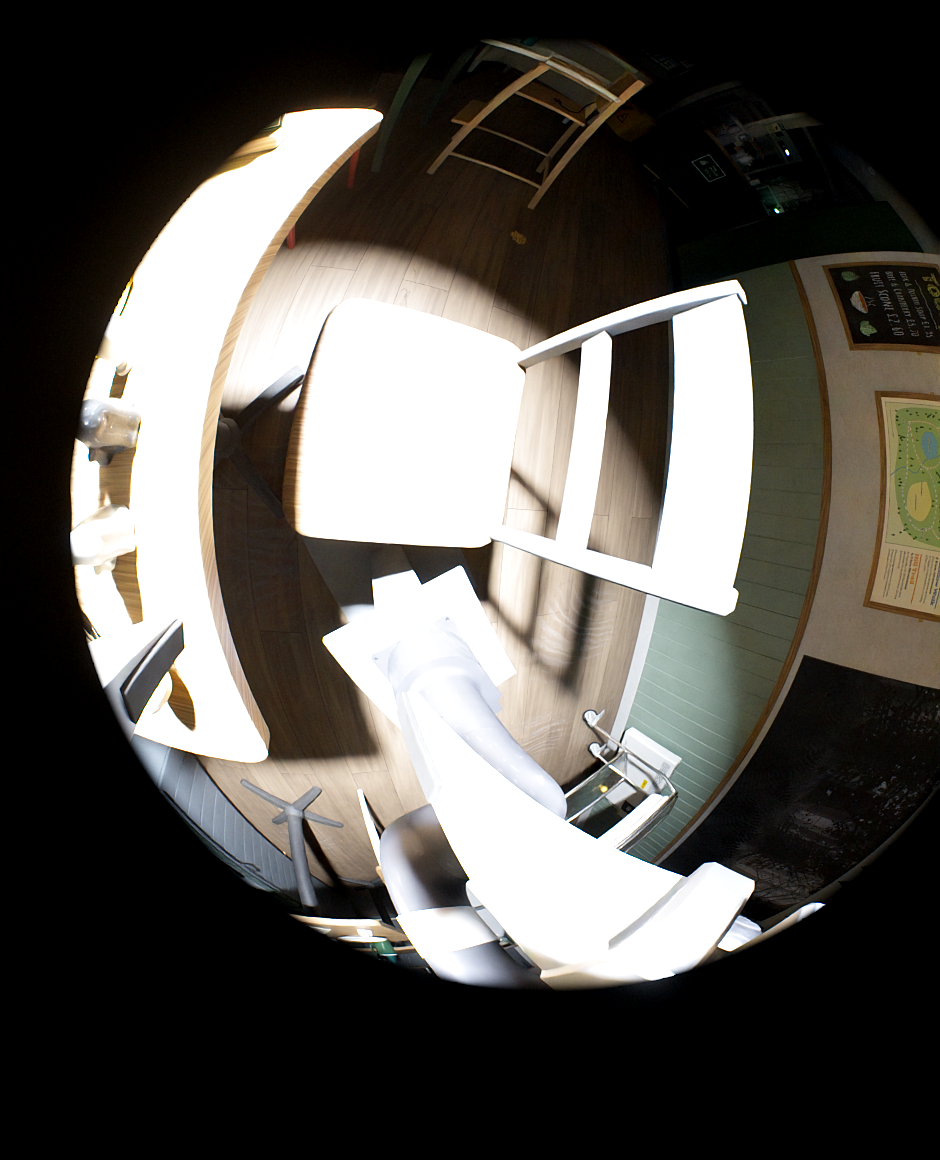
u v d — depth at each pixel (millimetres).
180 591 76
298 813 447
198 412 79
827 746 592
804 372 903
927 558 424
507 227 859
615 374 1303
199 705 69
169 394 58
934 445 386
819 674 765
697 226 1923
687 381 281
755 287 1018
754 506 1162
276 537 604
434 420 449
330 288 563
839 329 696
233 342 93
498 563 1060
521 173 806
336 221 472
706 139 668
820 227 584
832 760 534
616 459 1360
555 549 396
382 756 806
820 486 889
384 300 684
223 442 395
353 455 379
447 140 527
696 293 249
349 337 338
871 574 652
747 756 924
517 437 1046
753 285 1025
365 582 775
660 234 1491
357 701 763
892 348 475
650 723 1480
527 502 1104
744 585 1172
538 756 1323
